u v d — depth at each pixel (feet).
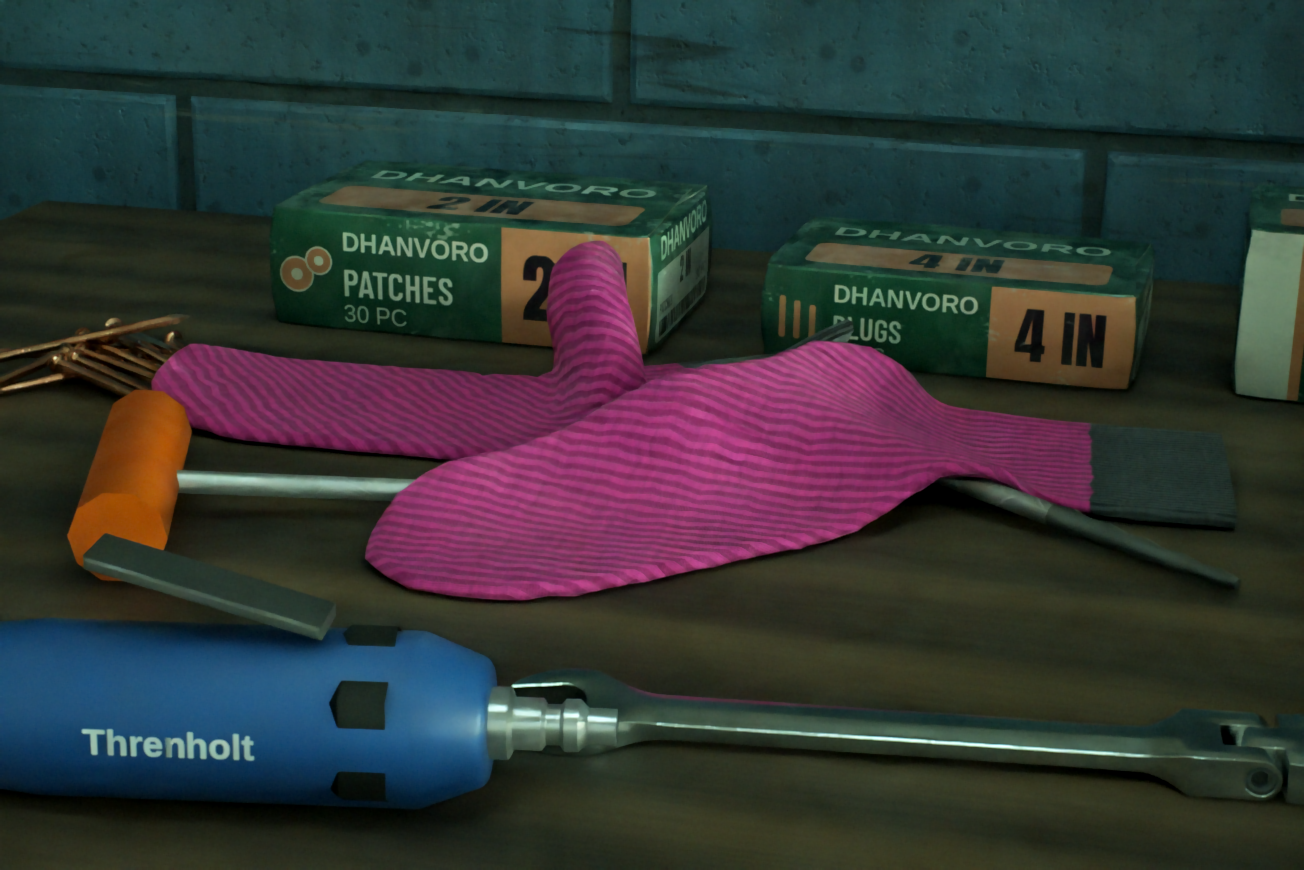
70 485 2.183
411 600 1.927
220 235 3.160
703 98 3.098
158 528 1.942
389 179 2.852
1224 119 2.950
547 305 2.441
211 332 2.697
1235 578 1.970
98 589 1.938
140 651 1.534
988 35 2.985
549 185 2.834
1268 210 2.550
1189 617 1.922
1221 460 2.270
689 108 3.122
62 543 2.038
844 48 3.033
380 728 1.507
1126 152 3.007
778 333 2.622
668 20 3.075
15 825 1.541
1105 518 2.142
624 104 3.141
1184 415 2.456
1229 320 2.829
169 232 3.172
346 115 3.221
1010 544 2.078
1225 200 2.982
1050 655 1.842
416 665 1.525
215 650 1.535
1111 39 2.952
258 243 3.120
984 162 3.040
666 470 2.129
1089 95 2.980
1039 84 2.990
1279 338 2.486
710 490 2.116
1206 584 1.994
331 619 1.564
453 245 2.644
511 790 1.602
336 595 1.935
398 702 1.510
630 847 1.527
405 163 2.949
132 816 1.556
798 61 3.053
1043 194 3.036
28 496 2.152
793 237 2.741
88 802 1.574
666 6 3.070
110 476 1.966
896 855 1.523
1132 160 2.995
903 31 3.009
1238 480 2.257
